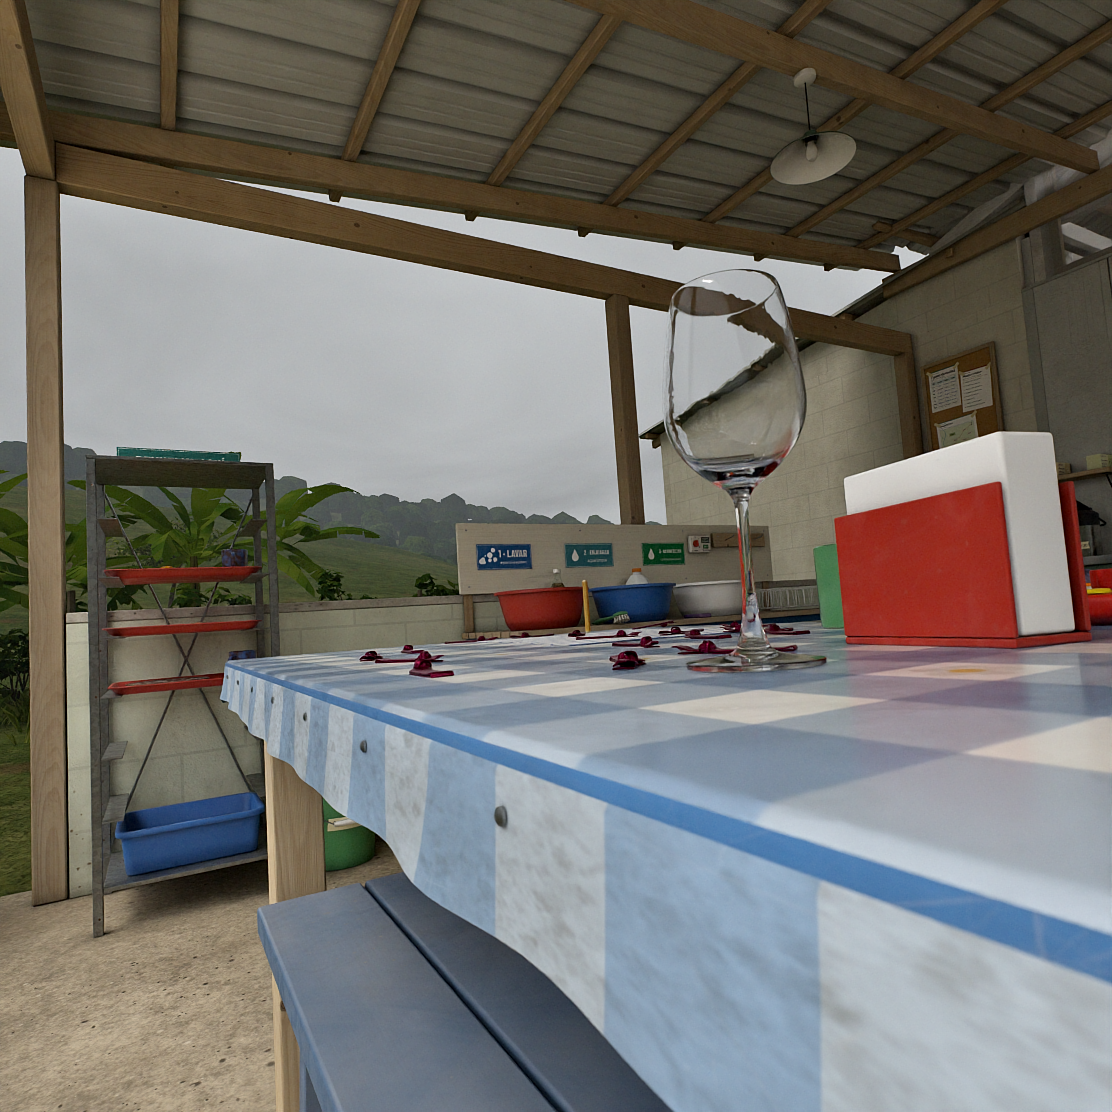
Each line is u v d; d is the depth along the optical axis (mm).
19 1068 1345
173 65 2320
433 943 771
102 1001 1577
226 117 2659
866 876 103
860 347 4512
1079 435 3875
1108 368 3752
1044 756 145
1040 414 4041
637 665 457
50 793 2231
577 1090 517
